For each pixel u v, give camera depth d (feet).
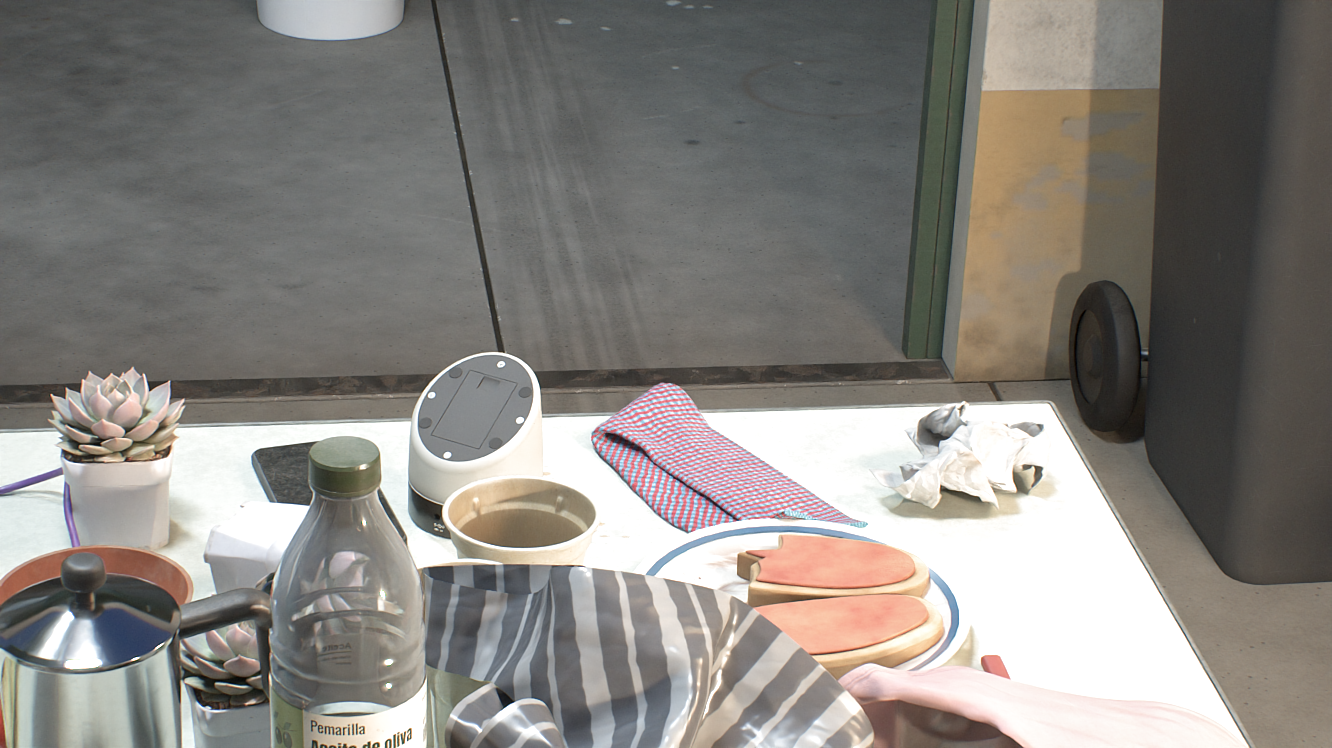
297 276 12.898
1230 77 10.118
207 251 13.119
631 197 13.933
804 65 15.833
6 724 4.422
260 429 6.211
